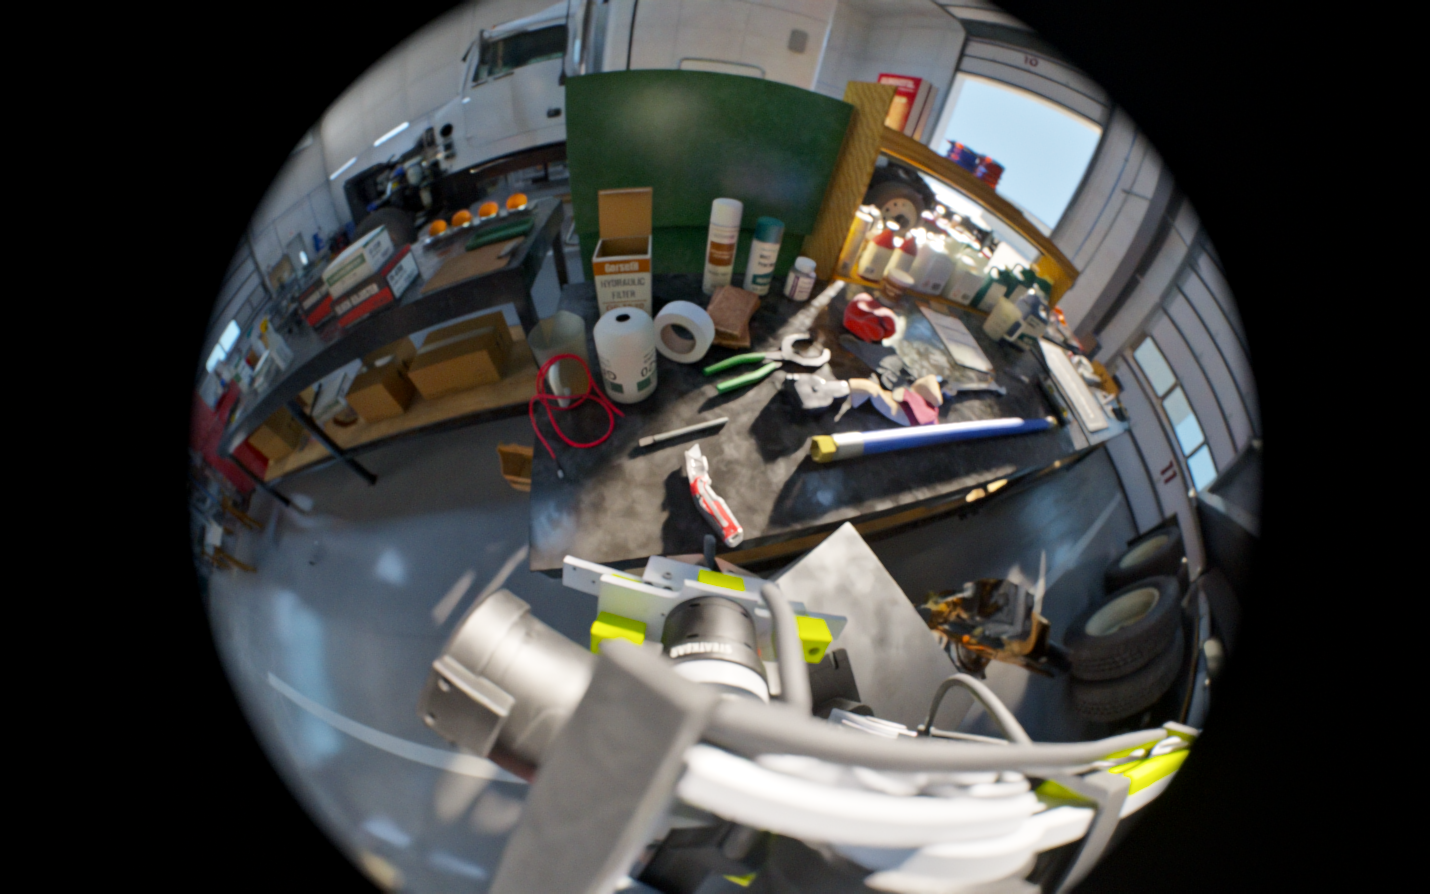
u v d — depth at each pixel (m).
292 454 0.764
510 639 0.074
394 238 1.538
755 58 1.151
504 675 0.064
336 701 0.517
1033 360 0.991
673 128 0.512
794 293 0.743
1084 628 1.107
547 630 0.091
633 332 0.418
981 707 1.079
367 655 0.762
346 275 0.361
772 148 0.603
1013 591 0.850
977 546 1.533
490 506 1.281
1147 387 1.639
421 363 0.970
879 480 0.529
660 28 0.749
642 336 0.428
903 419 0.599
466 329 1.085
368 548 1.015
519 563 1.193
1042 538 1.641
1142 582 0.832
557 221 0.952
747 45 1.011
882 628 0.402
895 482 0.532
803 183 0.718
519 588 1.145
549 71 0.944
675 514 0.453
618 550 0.418
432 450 1.349
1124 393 2.108
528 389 1.207
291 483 0.934
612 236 0.538
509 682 0.064
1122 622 0.914
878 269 0.921
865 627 0.401
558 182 3.992
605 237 0.536
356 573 0.929
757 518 0.467
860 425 0.582
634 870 0.604
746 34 0.890
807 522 0.474
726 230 0.563
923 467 0.559
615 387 0.496
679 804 0.058
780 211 0.809
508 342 1.271
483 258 0.653
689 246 0.912
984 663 1.115
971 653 1.130
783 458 0.521
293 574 0.698
